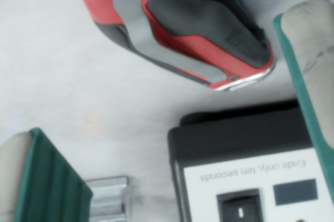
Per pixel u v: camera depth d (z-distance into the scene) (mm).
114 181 440
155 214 546
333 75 137
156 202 512
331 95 133
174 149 337
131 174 440
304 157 332
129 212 503
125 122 357
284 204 335
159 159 420
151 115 352
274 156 332
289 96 354
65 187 177
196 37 230
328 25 150
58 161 178
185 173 334
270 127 338
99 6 204
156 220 565
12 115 329
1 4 239
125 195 454
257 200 332
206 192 335
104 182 439
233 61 254
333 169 122
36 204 160
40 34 262
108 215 466
